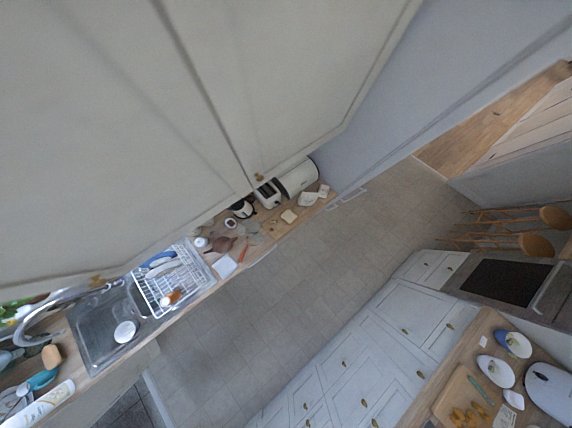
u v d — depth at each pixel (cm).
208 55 16.4
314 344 153.3
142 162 22.1
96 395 103.1
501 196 180.5
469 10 28.9
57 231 22.6
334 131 60.5
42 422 71.8
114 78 14.0
